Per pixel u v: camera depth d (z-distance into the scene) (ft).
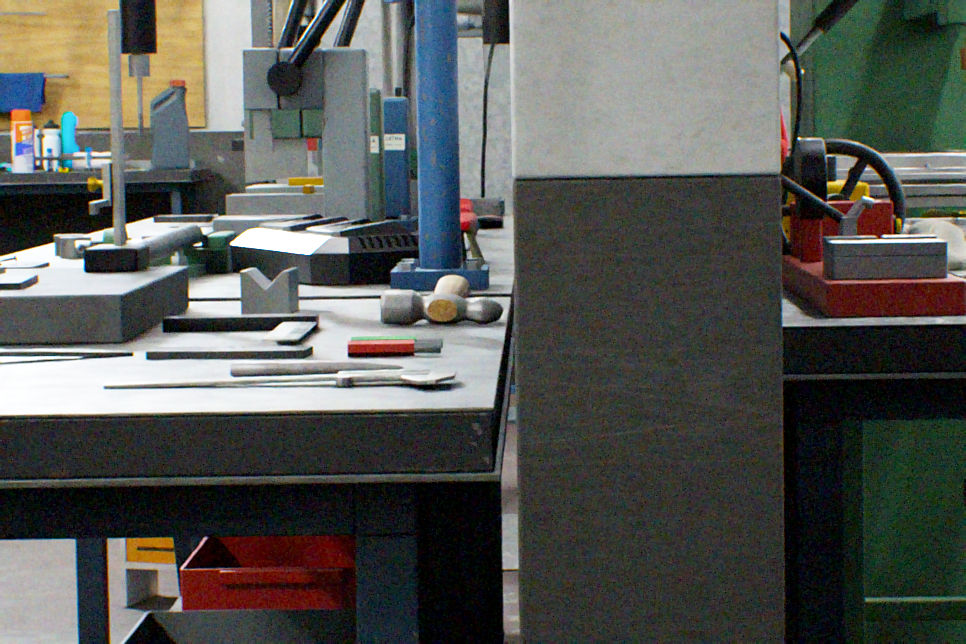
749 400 4.901
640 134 4.867
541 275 4.890
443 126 9.059
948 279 7.567
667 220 4.878
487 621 12.675
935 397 7.426
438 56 9.039
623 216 4.879
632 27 4.852
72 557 21.204
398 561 5.532
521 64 4.861
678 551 4.924
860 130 15.470
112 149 8.162
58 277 7.815
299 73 11.352
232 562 14.006
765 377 4.897
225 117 36.995
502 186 29.147
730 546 4.922
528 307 4.895
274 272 9.666
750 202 4.873
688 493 4.916
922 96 15.448
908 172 13.588
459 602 8.390
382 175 12.557
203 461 5.357
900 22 15.418
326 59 11.455
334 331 7.321
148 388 5.828
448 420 5.342
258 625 11.702
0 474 5.367
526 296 4.893
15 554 21.402
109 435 5.357
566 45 4.857
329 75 11.460
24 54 36.912
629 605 4.934
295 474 5.359
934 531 15.641
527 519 4.925
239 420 5.350
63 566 20.779
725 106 4.860
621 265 4.886
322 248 9.374
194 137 37.024
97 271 8.036
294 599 12.796
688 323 4.892
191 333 7.335
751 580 4.926
